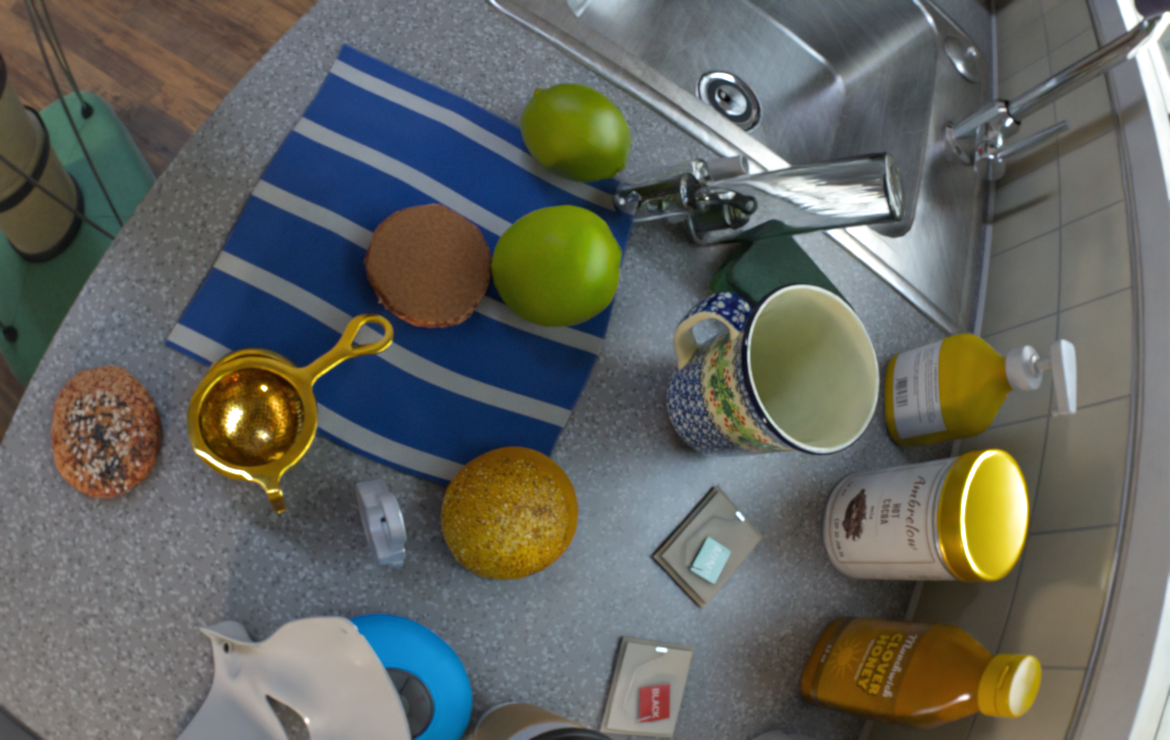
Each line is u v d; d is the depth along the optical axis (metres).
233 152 0.358
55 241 0.842
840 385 0.374
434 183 0.405
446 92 0.423
